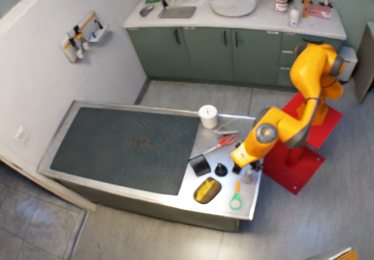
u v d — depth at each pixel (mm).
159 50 2428
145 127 1530
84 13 1697
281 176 2077
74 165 1461
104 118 1624
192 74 2630
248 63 2301
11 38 1160
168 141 1450
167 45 2346
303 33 1813
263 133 780
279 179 2065
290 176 2061
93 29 1774
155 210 1662
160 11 2224
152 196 1288
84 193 1849
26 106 1371
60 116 1678
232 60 2321
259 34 1978
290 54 2066
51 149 1566
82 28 1655
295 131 810
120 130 1549
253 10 2021
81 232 2076
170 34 2216
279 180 2061
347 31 2214
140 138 1492
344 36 1696
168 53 2438
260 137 778
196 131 1457
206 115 1388
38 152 1510
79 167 1448
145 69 2727
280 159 2164
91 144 1526
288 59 2122
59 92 1633
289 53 2060
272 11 1981
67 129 1637
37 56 1381
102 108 1677
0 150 1201
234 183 1257
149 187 1312
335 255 1025
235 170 1253
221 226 1670
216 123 1447
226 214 1168
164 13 2188
